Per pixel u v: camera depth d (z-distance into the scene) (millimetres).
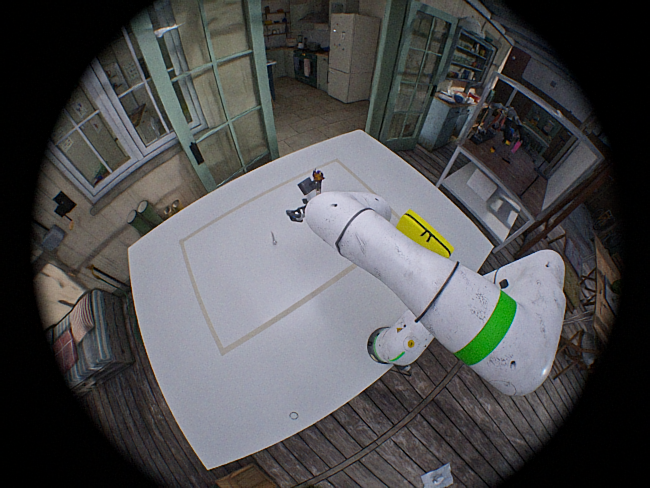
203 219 987
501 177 1475
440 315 233
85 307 925
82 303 923
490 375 179
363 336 745
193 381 597
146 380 1114
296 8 2693
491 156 1649
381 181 1161
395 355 500
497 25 1342
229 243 922
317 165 1207
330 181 1140
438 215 1058
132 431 791
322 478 876
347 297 823
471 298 213
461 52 1702
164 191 1228
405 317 580
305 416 578
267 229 968
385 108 2048
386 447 1029
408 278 274
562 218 1210
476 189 2055
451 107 2006
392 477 862
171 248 891
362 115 3238
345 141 1354
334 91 3423
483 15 1160
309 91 3813
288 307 792
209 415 533
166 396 534
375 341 658
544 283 196
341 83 3136
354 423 1155
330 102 3488
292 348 712
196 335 699
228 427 519
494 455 811
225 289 811
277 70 4274
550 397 986
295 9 2734
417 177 1204
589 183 906
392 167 1235
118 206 978
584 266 1872
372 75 3143
